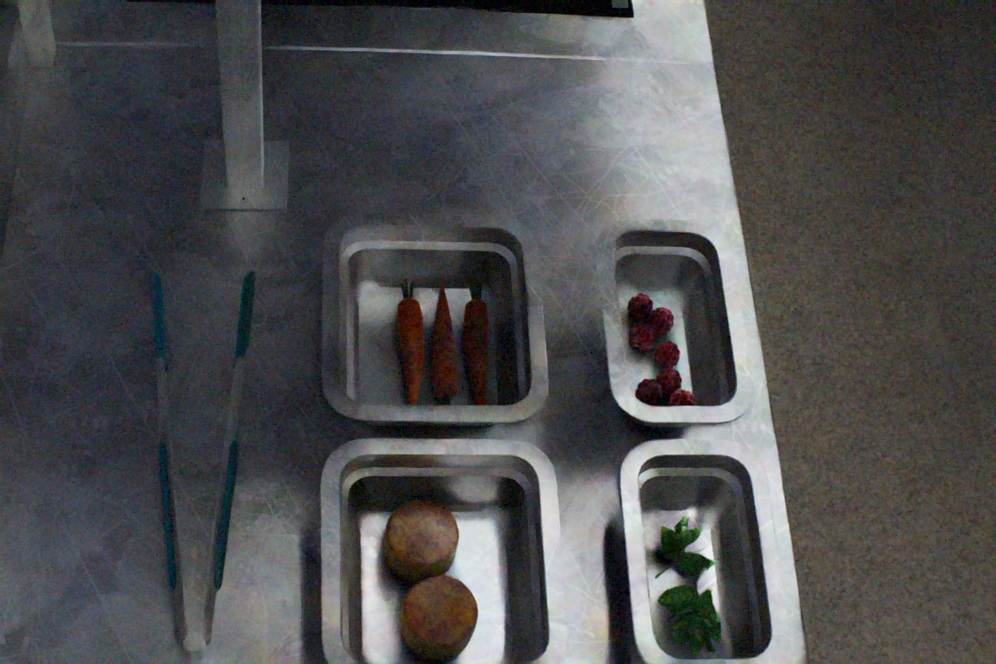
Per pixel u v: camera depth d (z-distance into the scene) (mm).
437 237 1126
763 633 996
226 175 1169
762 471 1042
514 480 1043
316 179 1204
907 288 2352
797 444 2183
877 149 2493
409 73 1272
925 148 2509
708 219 1230
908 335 2306
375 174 1213
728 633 1039
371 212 1116
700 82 1306
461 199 1210
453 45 1294
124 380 1092
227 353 1113
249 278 1116
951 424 2232
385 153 1225
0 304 1111
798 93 2536
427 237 1125
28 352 1094
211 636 1001
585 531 1074
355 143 1227
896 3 2682
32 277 1127
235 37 1027
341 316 1089
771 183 2427
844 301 2324
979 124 2554
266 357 1116
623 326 1164
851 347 2281
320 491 1065
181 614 986
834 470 2168
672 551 1058
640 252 1152
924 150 2506
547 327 1158
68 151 1190
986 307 2352
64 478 1046
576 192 1228
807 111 2517
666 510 1087
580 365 1144
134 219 1164
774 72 2554
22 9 1166
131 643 991
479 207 1208
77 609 998
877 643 2035
